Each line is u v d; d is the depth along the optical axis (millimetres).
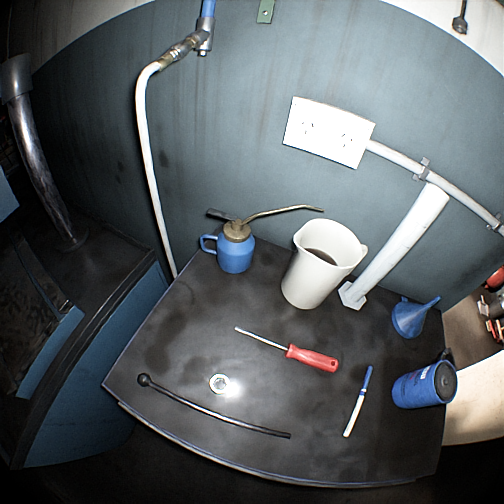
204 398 249
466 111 162
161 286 594
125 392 222
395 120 238
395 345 346
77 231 486
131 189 615
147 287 518
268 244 500
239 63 264
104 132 478
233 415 237
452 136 202
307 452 199
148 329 308
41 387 192
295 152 348
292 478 166
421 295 439
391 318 394
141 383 227
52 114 501
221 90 309
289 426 232
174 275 488
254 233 530
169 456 583
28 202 553
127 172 563
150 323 317
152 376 254
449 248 324
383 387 281
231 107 328
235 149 388
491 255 270
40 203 564
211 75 292
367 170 315
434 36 113
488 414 335
